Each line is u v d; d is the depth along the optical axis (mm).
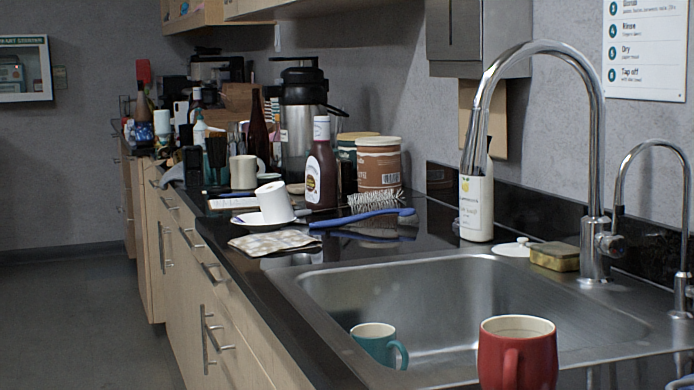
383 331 1542
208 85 4589
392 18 2510
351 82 2923
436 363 1606
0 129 5429
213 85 4604
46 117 5502
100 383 3501
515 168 1877
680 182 1368
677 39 1342
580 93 1615
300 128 2618
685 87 1336
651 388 993
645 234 1430
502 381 905
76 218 5652
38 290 4944
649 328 1199
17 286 5046
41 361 3779
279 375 1468
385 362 1482
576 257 1503
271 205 1910
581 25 1595
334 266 1587
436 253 1663
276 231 1924
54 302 4689
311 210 2123
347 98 2980
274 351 1493
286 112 2628
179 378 3526
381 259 1629
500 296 1627
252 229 1895
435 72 1968
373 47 2685
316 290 1564
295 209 2192
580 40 1602
